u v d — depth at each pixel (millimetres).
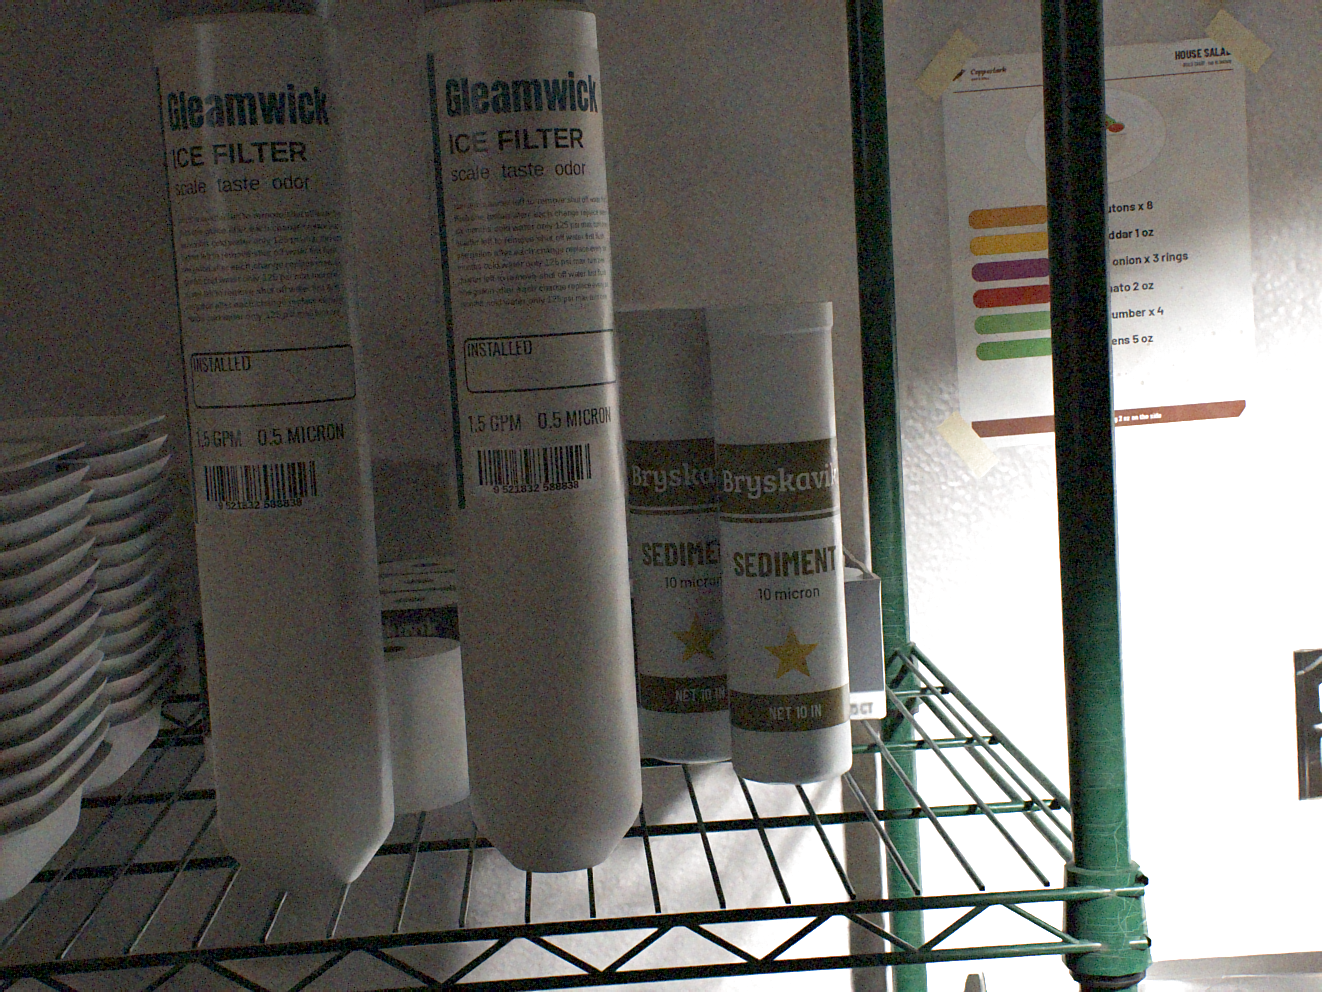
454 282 969
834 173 1575
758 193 1574
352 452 981
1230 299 1596
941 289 1587
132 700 1222
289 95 950
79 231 1556
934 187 1579
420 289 1570
